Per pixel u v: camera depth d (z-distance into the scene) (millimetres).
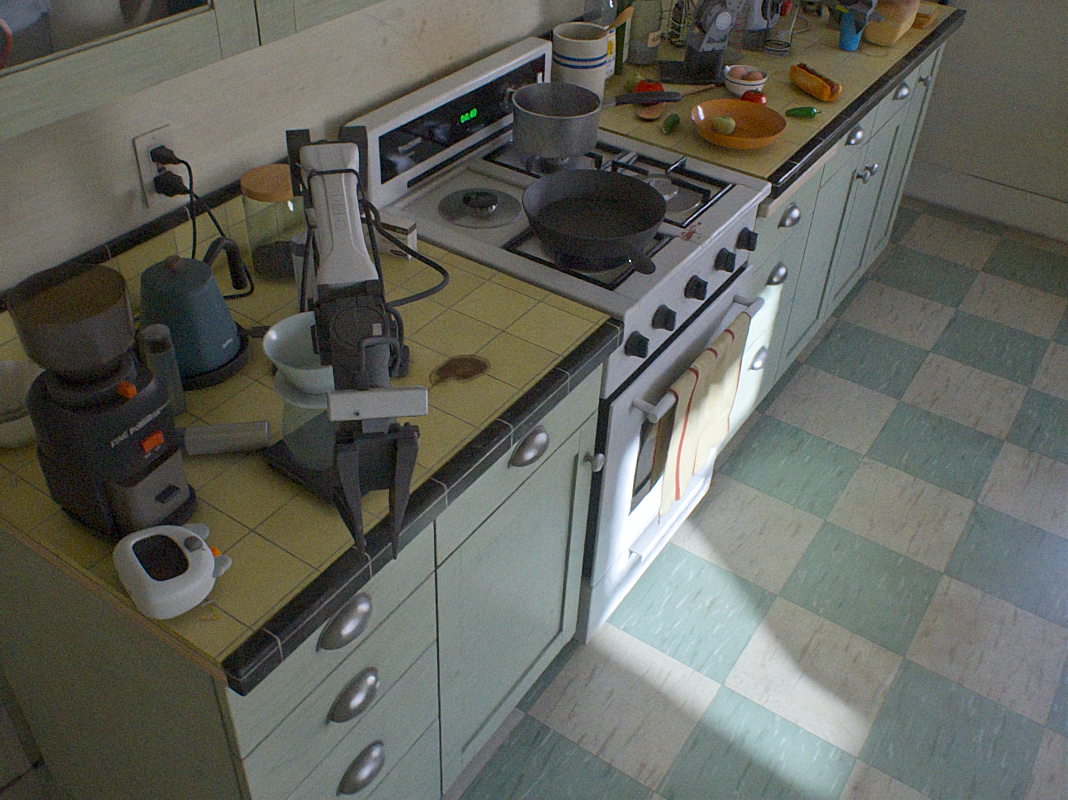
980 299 3481
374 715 1495
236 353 1526
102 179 1495
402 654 1498
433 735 1716
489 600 1723
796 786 2019
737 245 2091
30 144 1380
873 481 2733
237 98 1653
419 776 1731
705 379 1995
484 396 1493
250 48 1197
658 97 2085
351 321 984
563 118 2000
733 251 2097
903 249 3731
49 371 1139
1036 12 3508
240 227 1747
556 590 1992
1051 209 3783
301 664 1266
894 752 2088
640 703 2156
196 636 1137
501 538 1667
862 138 2567
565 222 1846
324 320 1063
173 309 1424
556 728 2100
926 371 3138
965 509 2662
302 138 1145
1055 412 3003
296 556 1235
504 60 2106
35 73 986
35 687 1603
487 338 1609
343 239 1105
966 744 2109
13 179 1378
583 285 1740
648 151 2170
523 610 1879
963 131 3840
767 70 2580
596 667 2224
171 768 1407
